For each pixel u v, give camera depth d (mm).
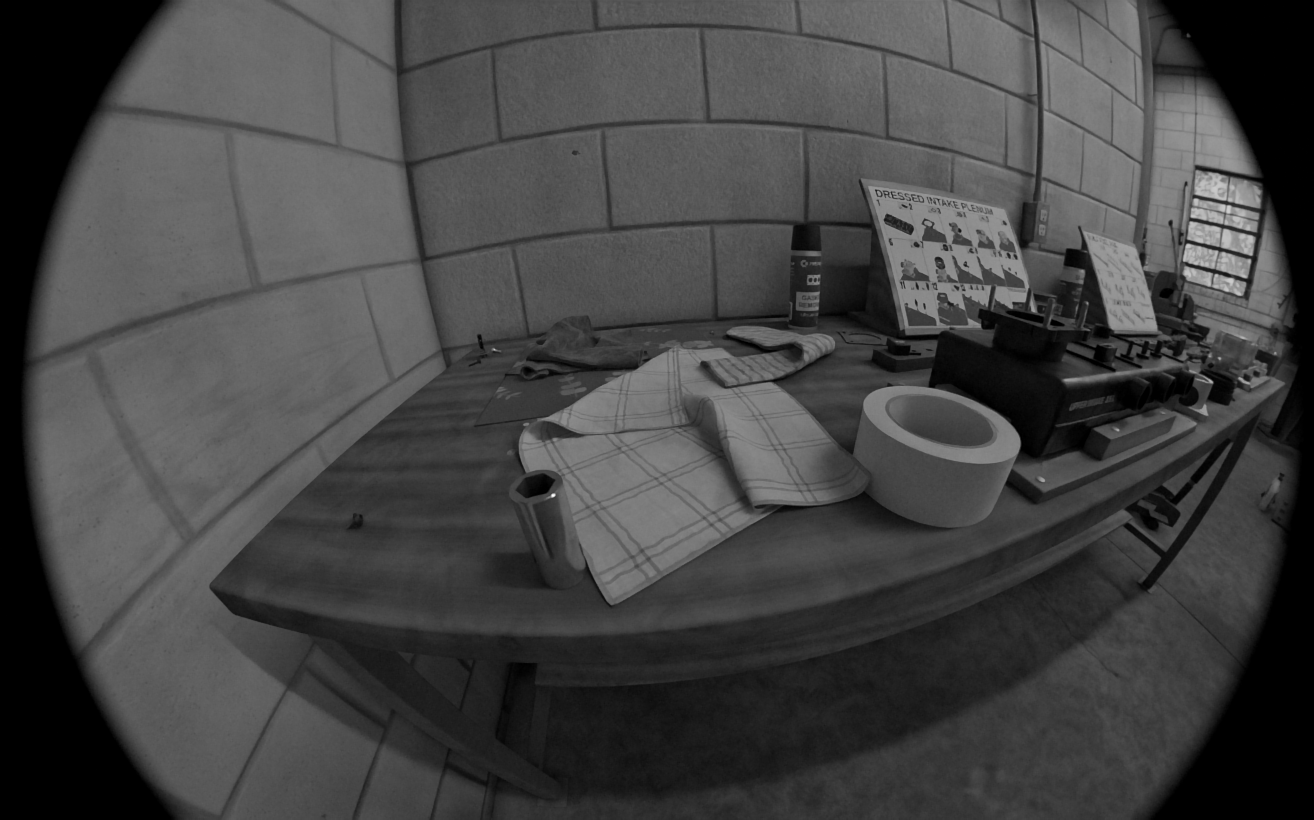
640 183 620
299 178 310
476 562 193
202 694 137
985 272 571
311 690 260
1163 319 909
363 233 456
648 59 515
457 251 641
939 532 183
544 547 161
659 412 354
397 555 194
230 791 113
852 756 583
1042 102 496
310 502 239
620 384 410
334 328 406
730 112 568
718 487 246
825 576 171
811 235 556
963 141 585
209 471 209
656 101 553
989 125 563
